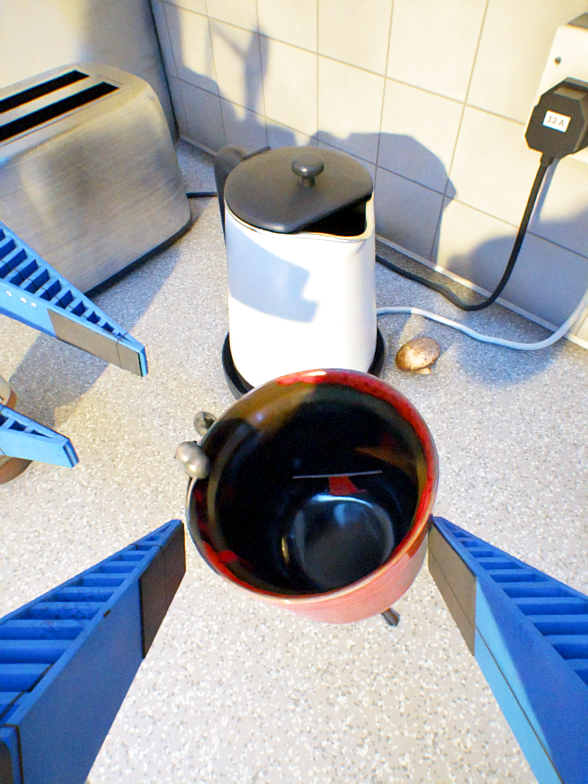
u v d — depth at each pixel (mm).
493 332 587
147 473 488
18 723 81
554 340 523
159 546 161
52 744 91
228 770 348
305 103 642
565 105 378
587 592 411
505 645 119
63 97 556
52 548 446
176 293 642
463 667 381
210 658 390
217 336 595
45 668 97
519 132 480
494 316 602
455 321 599
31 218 527
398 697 371
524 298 589
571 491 465
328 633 398
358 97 582
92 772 349
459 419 516
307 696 373
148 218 640
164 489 477
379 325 598
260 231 367
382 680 378
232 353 515
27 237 536
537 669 103
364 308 443
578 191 475
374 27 517
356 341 460
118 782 345
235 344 491
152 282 656
